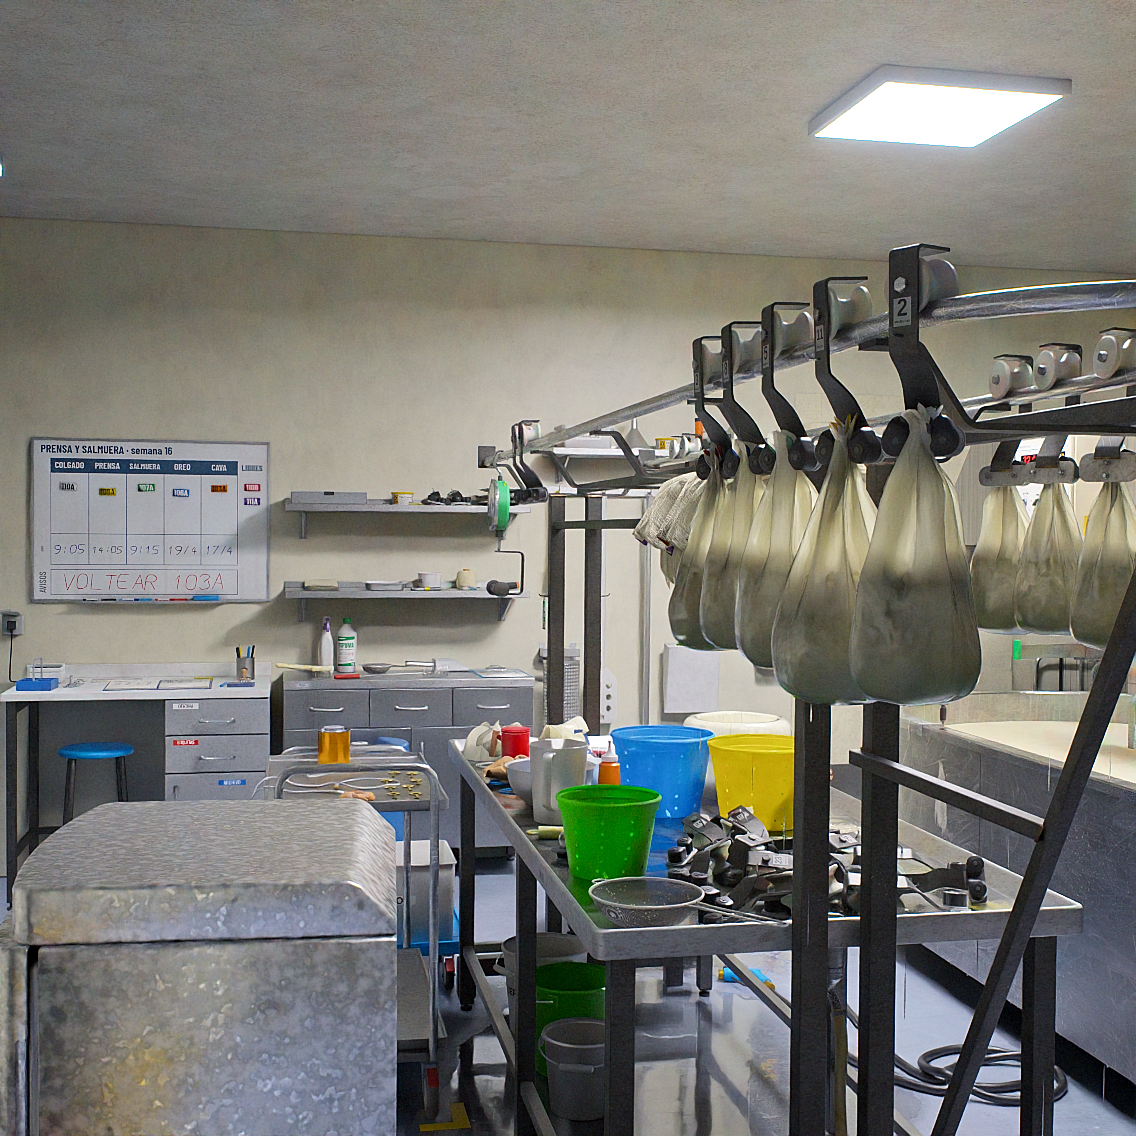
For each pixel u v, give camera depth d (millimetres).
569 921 2565
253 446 6308
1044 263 6936
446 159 5092
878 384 6923
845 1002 3533
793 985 2400
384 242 6416
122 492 6199
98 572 6189
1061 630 2235
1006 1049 4131
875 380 6920
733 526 2026
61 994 2202
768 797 3313
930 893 2775
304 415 6366
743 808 3242
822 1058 2380
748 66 4053
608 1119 2416
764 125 4636
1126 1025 3645
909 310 1486
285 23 3740
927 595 1457
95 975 2208
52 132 4787
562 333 6595
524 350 6561
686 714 6773
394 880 2539
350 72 4135
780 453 1879
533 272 6559
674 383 6713
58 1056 2205
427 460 6485
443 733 6108
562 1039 3824
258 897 2252
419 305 6456
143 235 6202
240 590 6315
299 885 2261
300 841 2558
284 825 2695
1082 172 5199
